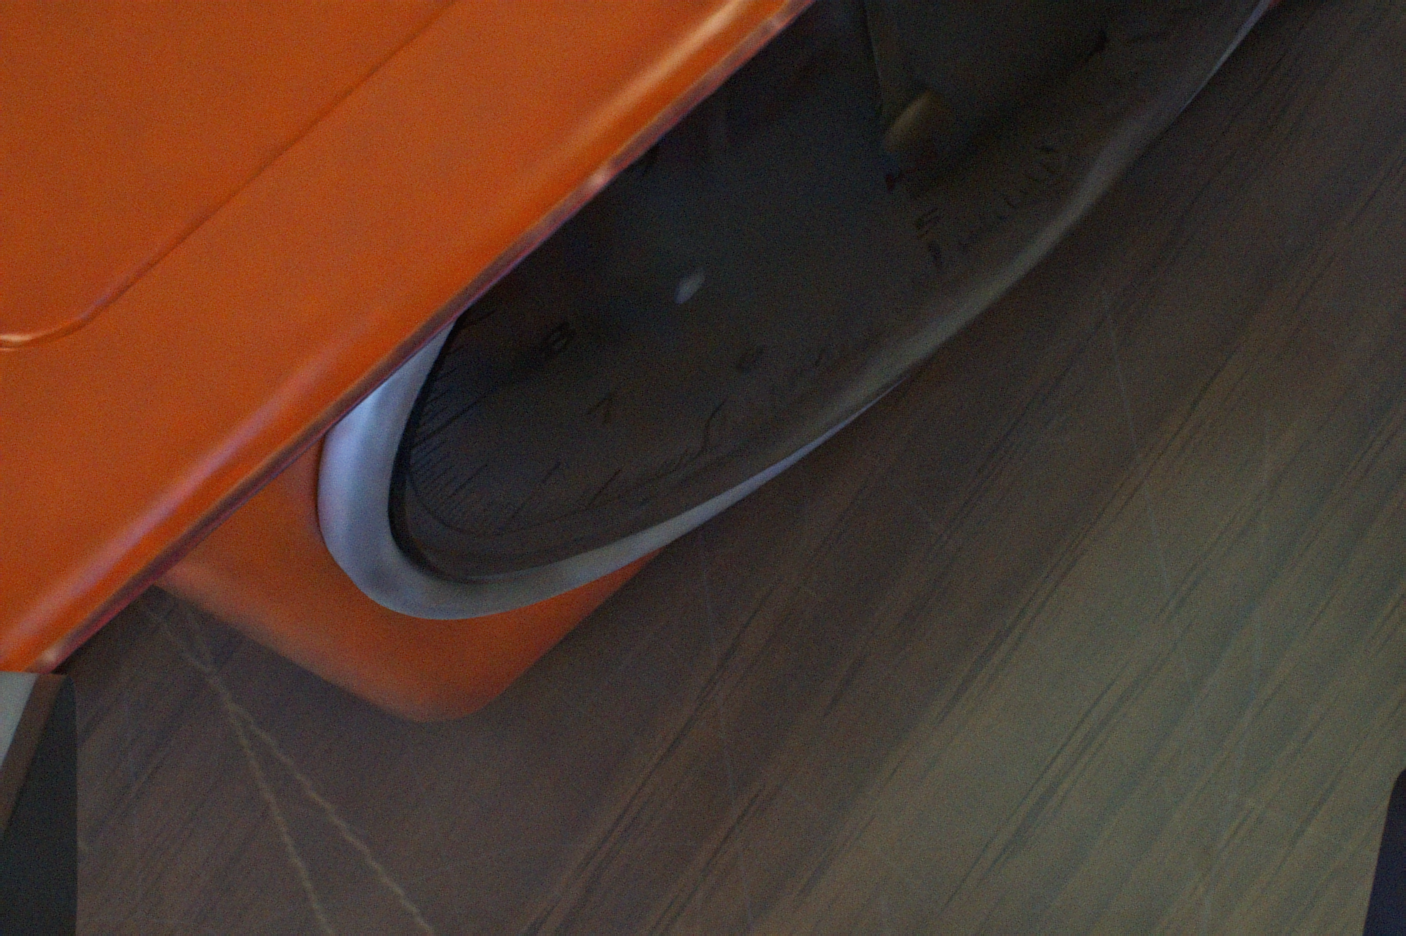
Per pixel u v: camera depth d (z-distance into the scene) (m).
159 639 0.504
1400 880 0.191
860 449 0.497
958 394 0.497
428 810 0.495
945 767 0.488
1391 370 0.491
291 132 0.244
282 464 0.232
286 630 0.398
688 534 0.498
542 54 0.241
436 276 0.238
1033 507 0.493
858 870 0.487
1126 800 0.485
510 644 0.462
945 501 0.495
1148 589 0.489
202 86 0.246
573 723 0.495
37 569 0.238
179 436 0.239
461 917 0.492
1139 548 0.490
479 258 0.236
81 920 0.498
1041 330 0.497
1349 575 0.486
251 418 0.238
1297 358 0.492
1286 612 0.487
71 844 0.194
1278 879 0.481
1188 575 0.489
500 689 0.477
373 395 0.338
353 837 0.496
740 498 0.461
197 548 0.352
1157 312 0.496
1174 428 0.493
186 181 0.245
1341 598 0.486
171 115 0.245
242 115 0.245
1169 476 0.492
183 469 0.238
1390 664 0.484
